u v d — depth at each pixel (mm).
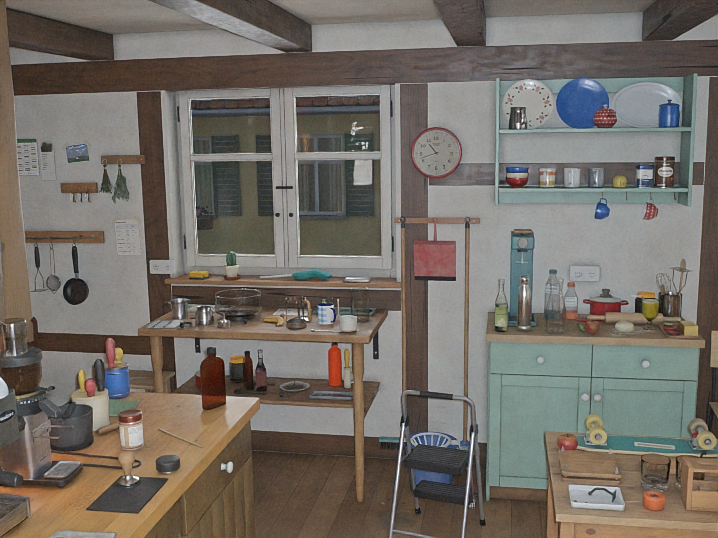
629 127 3864
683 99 3830
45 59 4430
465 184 4116
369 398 4099
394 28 4052
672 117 3686
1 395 1768
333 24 4105
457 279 4209
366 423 4439
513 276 3984
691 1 2807
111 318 4622
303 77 4178
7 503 1883
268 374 4499
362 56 4104
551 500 2788
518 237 3805
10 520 1817
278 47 3926
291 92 4301
